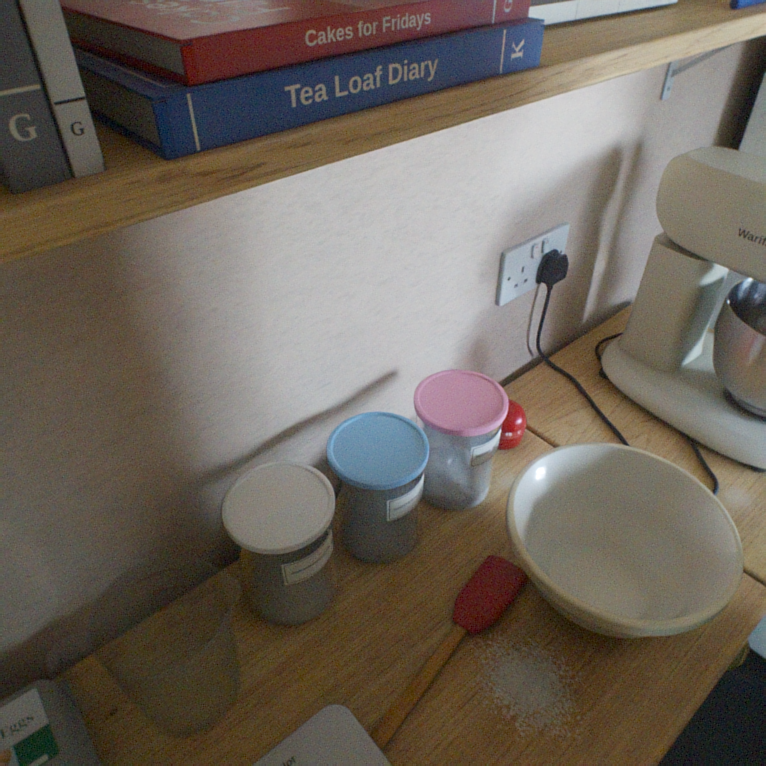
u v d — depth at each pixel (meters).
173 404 0.599
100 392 0.539
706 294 0.907
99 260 0.482
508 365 1.020
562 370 1.026
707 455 0.884
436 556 0.756
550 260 0.903
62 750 0.524
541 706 0.618
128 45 0.289
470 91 0.353
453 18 0.340
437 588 0.722
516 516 0.672
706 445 0.883
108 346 0.523
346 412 0.789
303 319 0.660
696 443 0.902
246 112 0.276
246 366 0.638
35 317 0.470
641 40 0.453
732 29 0.522
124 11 0.301
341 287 0.674
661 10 0.555
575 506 0.764
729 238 0.804
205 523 0.712
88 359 0.516
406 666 0.651
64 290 0.475
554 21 0.482
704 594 0.627
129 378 0.552
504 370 1.019
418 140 0.645
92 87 0.302
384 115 0.320
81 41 0.321
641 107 0.908
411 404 0.881
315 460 0.794
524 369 1.066
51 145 0.237
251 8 0.303
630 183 0.998
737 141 1.160
